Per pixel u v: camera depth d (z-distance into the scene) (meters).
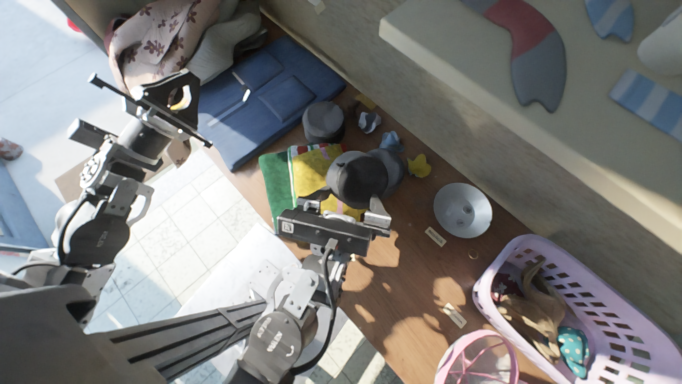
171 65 0.634
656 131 0.186
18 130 1.616
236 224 1.382
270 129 0.663
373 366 1.146
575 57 0.212
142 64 0.678
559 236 0.558
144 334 0.312
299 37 0.817
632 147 0.182
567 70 0.207
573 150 0.182
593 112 0.193
